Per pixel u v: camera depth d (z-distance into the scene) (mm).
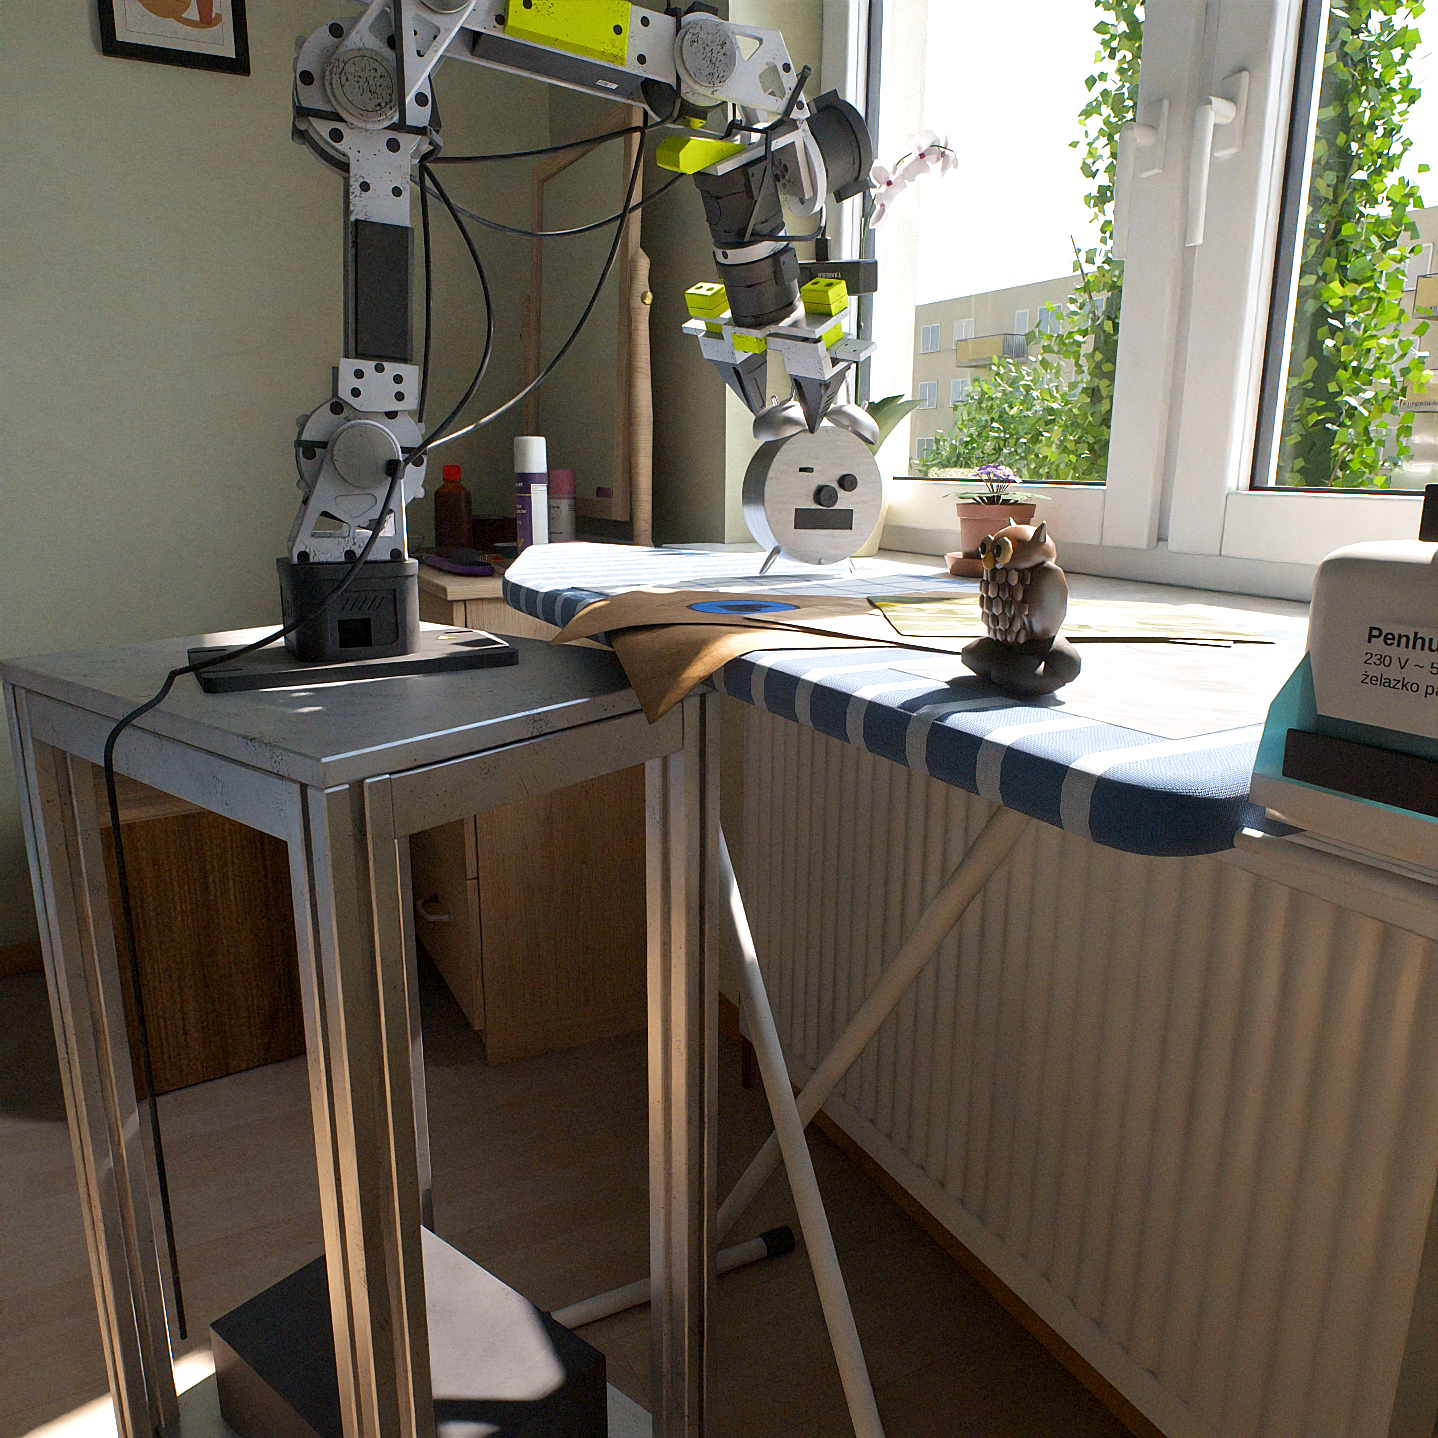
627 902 1848
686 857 777
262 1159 1551
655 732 732
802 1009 1483
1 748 2023
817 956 1433
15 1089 1718
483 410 2303
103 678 728
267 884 1734
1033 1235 1097
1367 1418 787
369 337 709
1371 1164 766
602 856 1808
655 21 739
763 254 822
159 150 1943
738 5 1575
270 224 2049
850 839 1333
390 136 693
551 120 2230
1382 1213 768
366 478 722
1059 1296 1071
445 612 1651
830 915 1389
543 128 2240
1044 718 442
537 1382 877
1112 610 735
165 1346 937
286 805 562
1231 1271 888
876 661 566
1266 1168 844
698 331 942
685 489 1853
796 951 1471
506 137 2210
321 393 2151
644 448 1759
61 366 1943
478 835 1699
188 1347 1220
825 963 1407
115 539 2039
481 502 2342
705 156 774
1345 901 764
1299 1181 822
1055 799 388
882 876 1281
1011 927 1081
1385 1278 765
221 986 1724
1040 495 1243
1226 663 563
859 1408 839
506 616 1647
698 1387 909
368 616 743
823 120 811
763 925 1552
